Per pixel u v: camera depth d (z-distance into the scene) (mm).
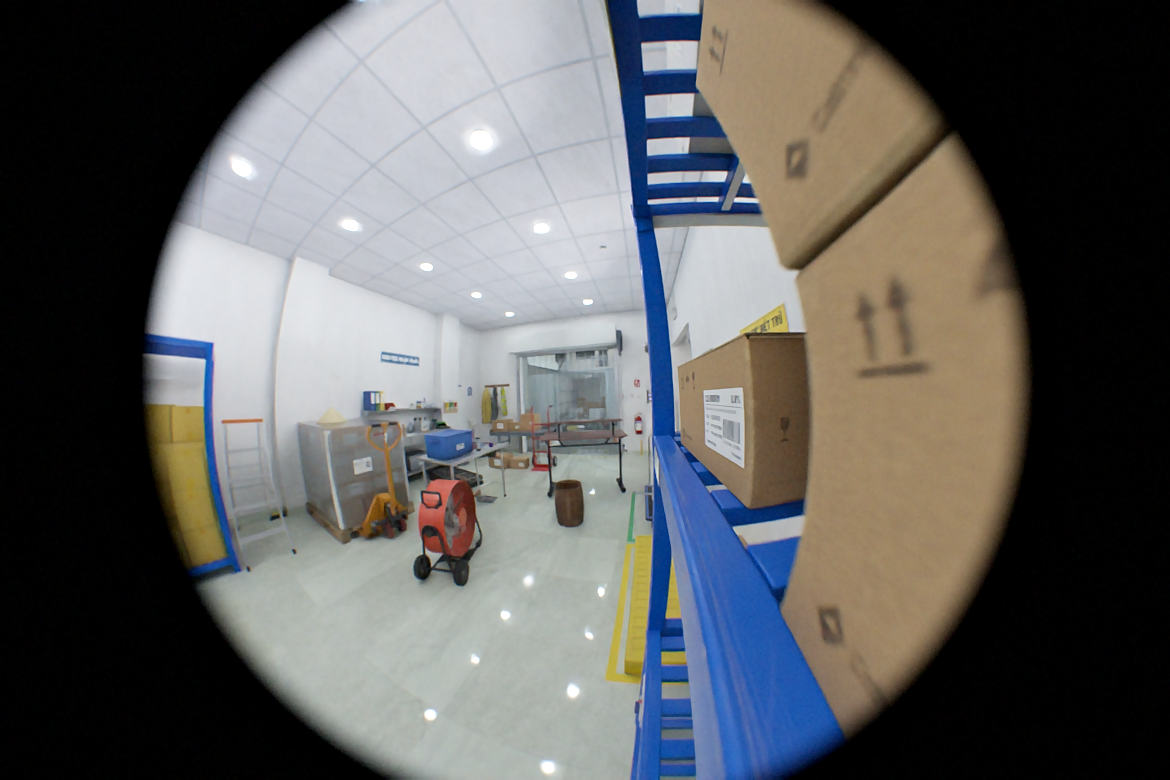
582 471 4194
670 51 214
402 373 3702
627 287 4082
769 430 148
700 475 250
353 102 541
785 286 880
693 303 2738
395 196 1456
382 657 540
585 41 573
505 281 3570
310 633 441
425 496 1474
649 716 211
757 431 150
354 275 2446
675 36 128
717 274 1778
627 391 5251
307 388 1894
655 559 479
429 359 4388
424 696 424
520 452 5663
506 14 377
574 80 817
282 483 1400
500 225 2222
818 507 51
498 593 1268
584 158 1465
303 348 1843
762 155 53
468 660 697
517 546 1895
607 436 3119
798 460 141
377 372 3174
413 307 3941
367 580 1057
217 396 845
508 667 700
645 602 1071
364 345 2928
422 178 1370
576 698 553
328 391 2307
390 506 1741
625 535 2062
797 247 54
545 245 2707
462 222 2057
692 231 2253
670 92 222
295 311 1698
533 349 5374
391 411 3410
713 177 1359
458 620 962
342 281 2445
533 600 1233
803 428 142
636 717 423
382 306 3239
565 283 3837
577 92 902
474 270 3095
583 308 5105
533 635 935
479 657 731
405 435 3184
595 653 818
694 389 303
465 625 935
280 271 1494
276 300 1509
